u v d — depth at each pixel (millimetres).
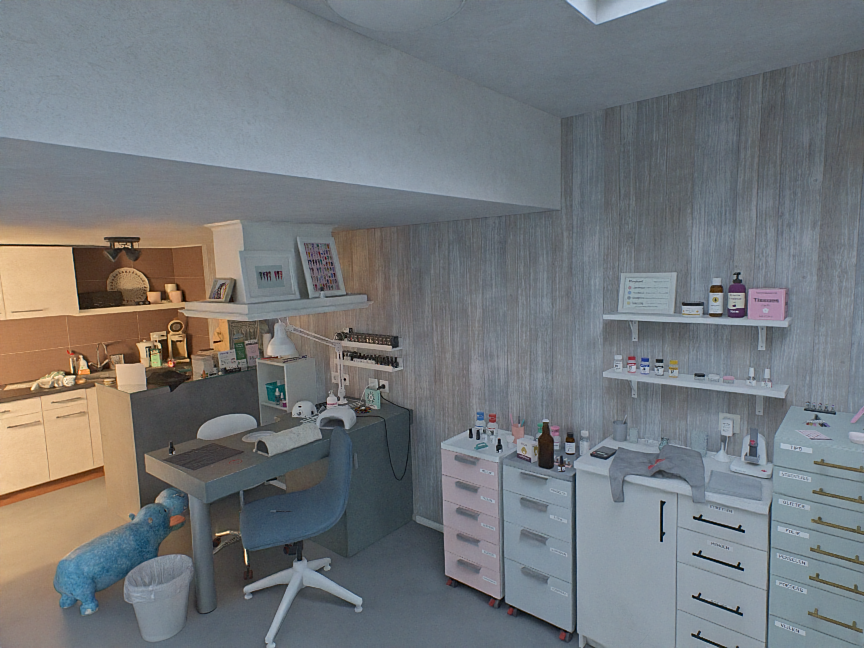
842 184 2002
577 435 2806
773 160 2128
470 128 2089
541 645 2462
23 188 1571
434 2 1342
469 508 2762
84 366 4953
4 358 4550
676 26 1660
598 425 2724
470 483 2732
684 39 1762
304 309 2860
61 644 2598
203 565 2736
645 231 2468
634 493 2176
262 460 2713
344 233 3814
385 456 3422
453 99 1997
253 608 2796
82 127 1077
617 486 2170
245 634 2604
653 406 2534
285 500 2861
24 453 4199
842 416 2012
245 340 4398
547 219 2779
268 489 4272
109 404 3803
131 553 3014
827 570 1752
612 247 2575
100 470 4667
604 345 2655
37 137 1022
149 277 5404
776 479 1813
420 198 2060
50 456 4330
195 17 1241
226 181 1529
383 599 2828
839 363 2066
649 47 1815
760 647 1944
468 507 2759
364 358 3694
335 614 2723
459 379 3280
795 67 2054
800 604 1812
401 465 3547
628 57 1897
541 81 2112
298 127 1471
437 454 3469
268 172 1405
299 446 2904
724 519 1969
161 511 3223
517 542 2583
